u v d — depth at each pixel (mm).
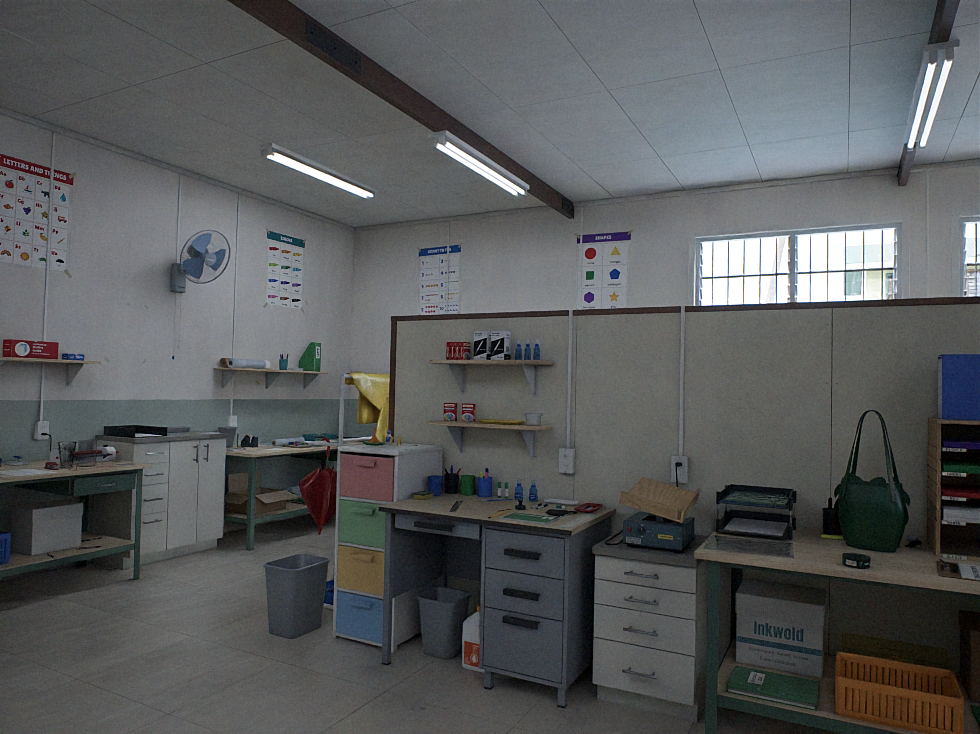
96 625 3558
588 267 6114
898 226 5037
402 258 7068
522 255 6426
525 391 3509
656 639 2678
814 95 3836
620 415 3271
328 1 3009
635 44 3326
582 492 3345
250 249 6091
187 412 5514
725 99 3924
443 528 3002
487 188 5805
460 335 3702
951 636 2620
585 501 3336
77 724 2526
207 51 3487
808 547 2490
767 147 4672
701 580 2705
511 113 4205
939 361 2550
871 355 2787
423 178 5566
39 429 4447
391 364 3905
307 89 3922
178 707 2686
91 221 4792
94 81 3859
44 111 4306
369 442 3650
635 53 3415
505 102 4045
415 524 3071
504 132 4522
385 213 6726
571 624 2786
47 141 4516
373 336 7203
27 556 3987
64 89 3972
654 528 2736
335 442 4183
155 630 3513
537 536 2821
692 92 3844
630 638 2726
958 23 3044
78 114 4348
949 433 2618
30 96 4077
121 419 5005
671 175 5336
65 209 4627
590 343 3355
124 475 4311
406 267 7040
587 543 2953
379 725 2590
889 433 2746
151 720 2575
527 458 3489
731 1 2933
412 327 3850
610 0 2953
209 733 2493
